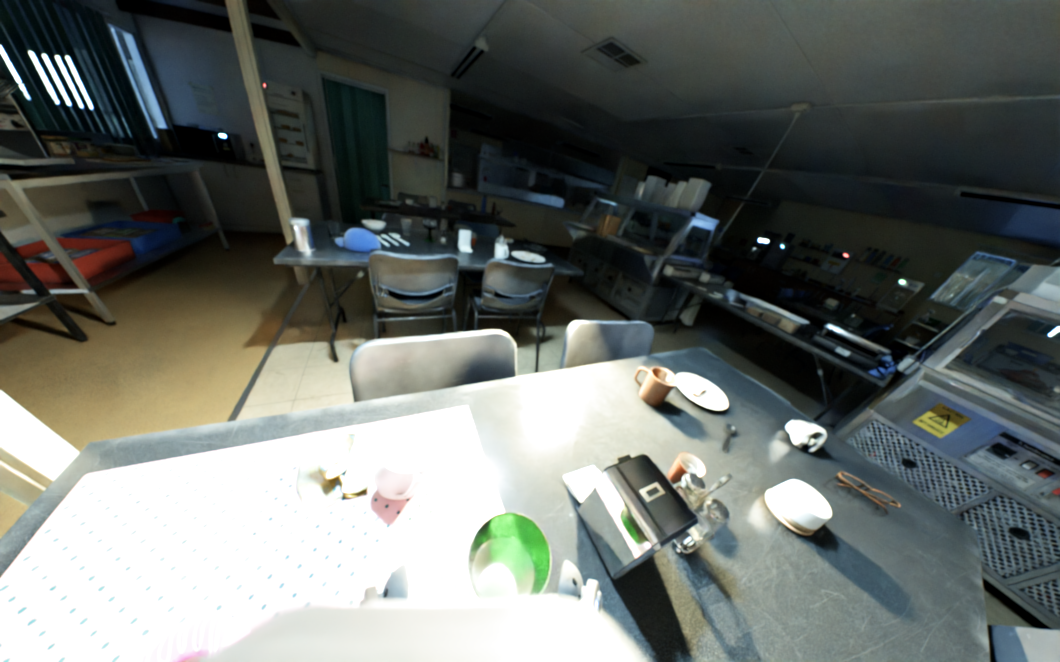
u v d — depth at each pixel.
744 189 5.642
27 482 0.454
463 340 0.711
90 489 0.306
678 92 2.252
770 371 2.881
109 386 1.116
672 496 0.348
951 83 1.198
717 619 0.343
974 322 1.102
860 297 4.467
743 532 0.463
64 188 1.690
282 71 2.902
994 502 1.036
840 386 2.959
